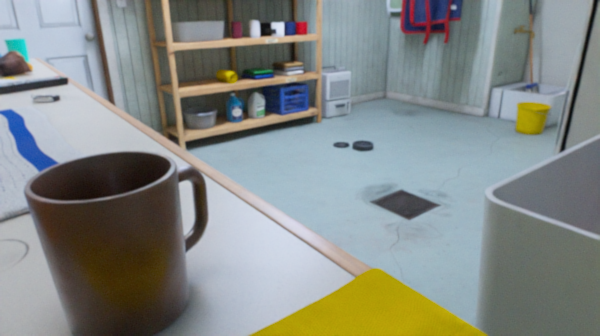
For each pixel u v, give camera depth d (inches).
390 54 198.94
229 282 11.58
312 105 180.65
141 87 135.06
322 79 166.97
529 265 17.32
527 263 17.37
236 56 152.56
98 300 8.75
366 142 134.88
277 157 126.91
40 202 7.96
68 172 10.07
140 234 8.59
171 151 22.65
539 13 167.32
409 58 190.59
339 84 168.27
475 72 166.19
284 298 10.89
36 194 8.95
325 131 152.90
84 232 8.07
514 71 172.50
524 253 17.35
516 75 174.53
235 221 14.93
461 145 134.54
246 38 139.85
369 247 78.14
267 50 159.51
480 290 20.11
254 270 12.09
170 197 9.15
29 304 10.82
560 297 16.61
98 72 129.67
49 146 23.22
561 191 24.24
